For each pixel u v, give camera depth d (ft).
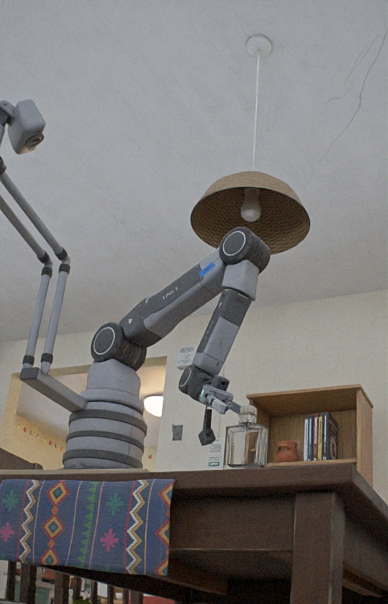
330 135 8.698
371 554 3.851
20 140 4.096
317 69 7.721
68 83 8.259
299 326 12.423
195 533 3.256
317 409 11.335
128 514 3.235
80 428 4.509
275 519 3.117
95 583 6.202
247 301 4.411
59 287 4.433
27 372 4.164
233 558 5.267
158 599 10.307
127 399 4.632
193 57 7.741
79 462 4.395
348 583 4.988
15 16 7.337
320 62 7.620
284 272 11.813
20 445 20.217
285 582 6.416
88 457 4.376
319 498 3.009
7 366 15.186
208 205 6.575
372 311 11.912
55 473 3.588
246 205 6.333
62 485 3.491
